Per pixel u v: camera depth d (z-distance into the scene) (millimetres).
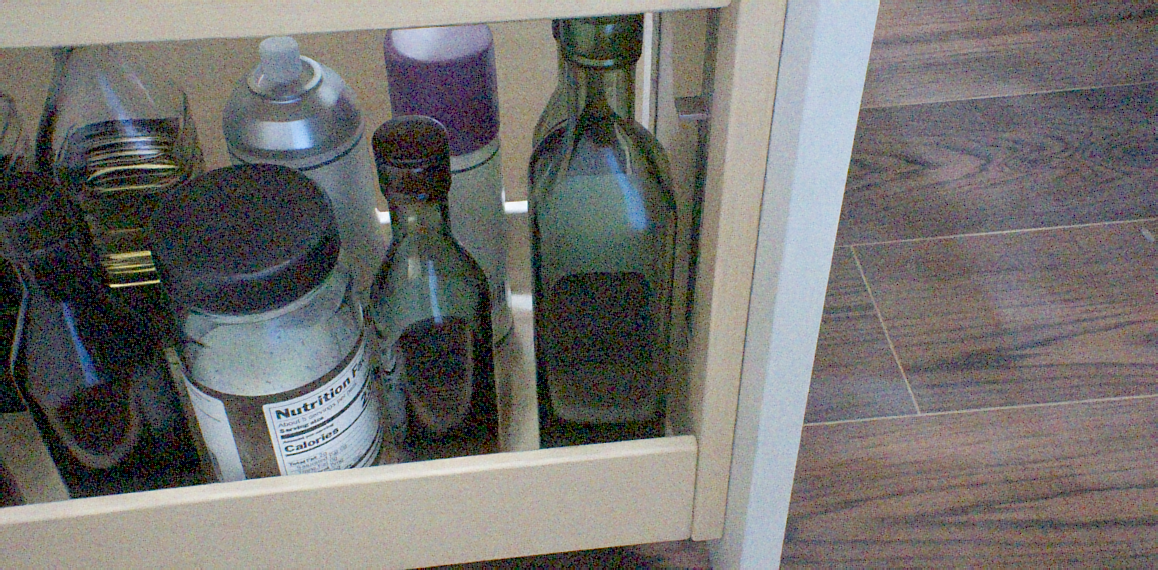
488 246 650
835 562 846
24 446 663
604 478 594
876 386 955
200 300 511
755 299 515
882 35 1286
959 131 1174
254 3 402
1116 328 997
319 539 599
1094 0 1324
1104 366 970
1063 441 919
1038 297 1021
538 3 413
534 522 611
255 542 594
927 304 1016
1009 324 1000
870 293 1026
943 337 991
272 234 520
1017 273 1041
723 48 456
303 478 575
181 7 400
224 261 508
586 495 601
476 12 413
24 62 738
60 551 580
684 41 533
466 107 585
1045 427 928
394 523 598
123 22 401
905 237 1072
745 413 556
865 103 1206
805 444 916
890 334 993
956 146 1159
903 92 1218
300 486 572
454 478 580
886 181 1124
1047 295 1023
